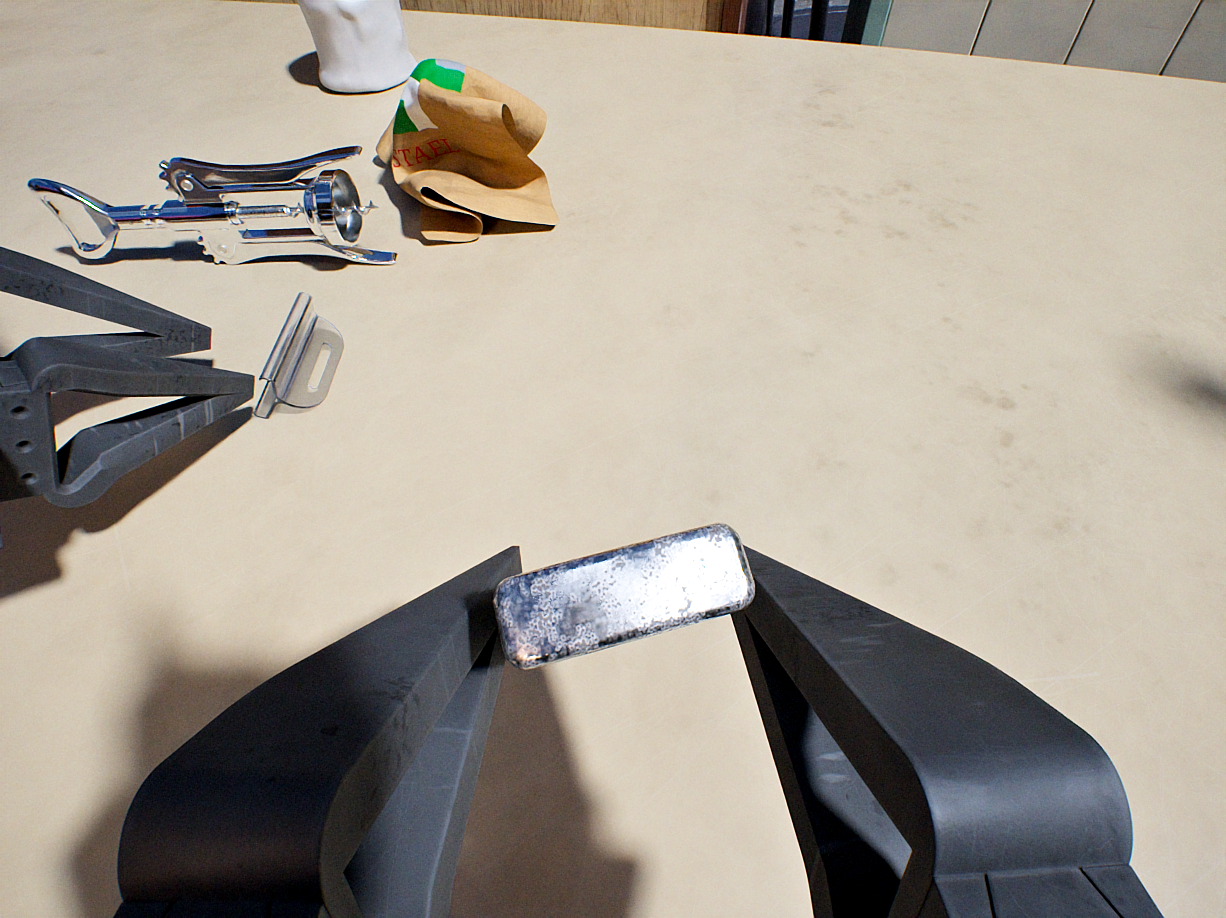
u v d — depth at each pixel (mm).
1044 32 610
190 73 525
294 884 59
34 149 447
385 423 286
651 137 450
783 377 304
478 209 358
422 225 370
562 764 200
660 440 280
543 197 397
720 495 262
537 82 507
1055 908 57
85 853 183
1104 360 312
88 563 242
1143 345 318
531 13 688
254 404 293
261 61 539
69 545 247
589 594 89
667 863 183
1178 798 192
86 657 220
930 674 78
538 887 179
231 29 587
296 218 388
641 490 264
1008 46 626
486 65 529
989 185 412
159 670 217
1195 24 576
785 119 468
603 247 368
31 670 217
